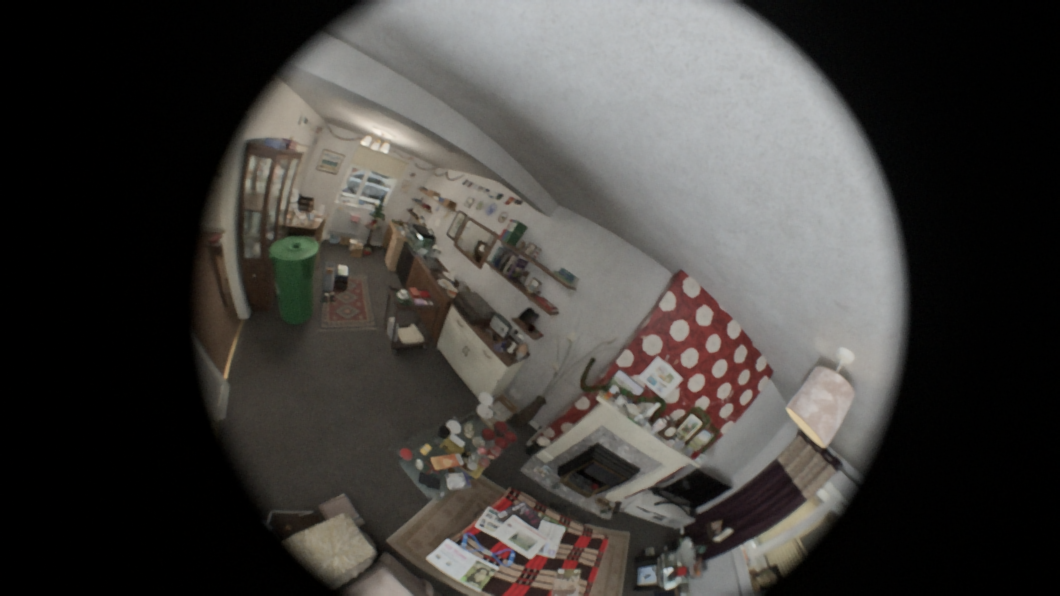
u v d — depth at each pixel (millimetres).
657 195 637
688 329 1230
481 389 1969
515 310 2223
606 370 1568
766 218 213
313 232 1125
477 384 1990
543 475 1432
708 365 1134
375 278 2414
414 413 1326
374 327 1740
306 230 946
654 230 1017
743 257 456
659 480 1183
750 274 480
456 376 2177
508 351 1995
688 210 557
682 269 1233
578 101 318
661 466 1178
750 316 724
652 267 1628
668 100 158
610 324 1804
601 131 437
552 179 1253
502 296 2295
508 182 1283
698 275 1059
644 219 976
